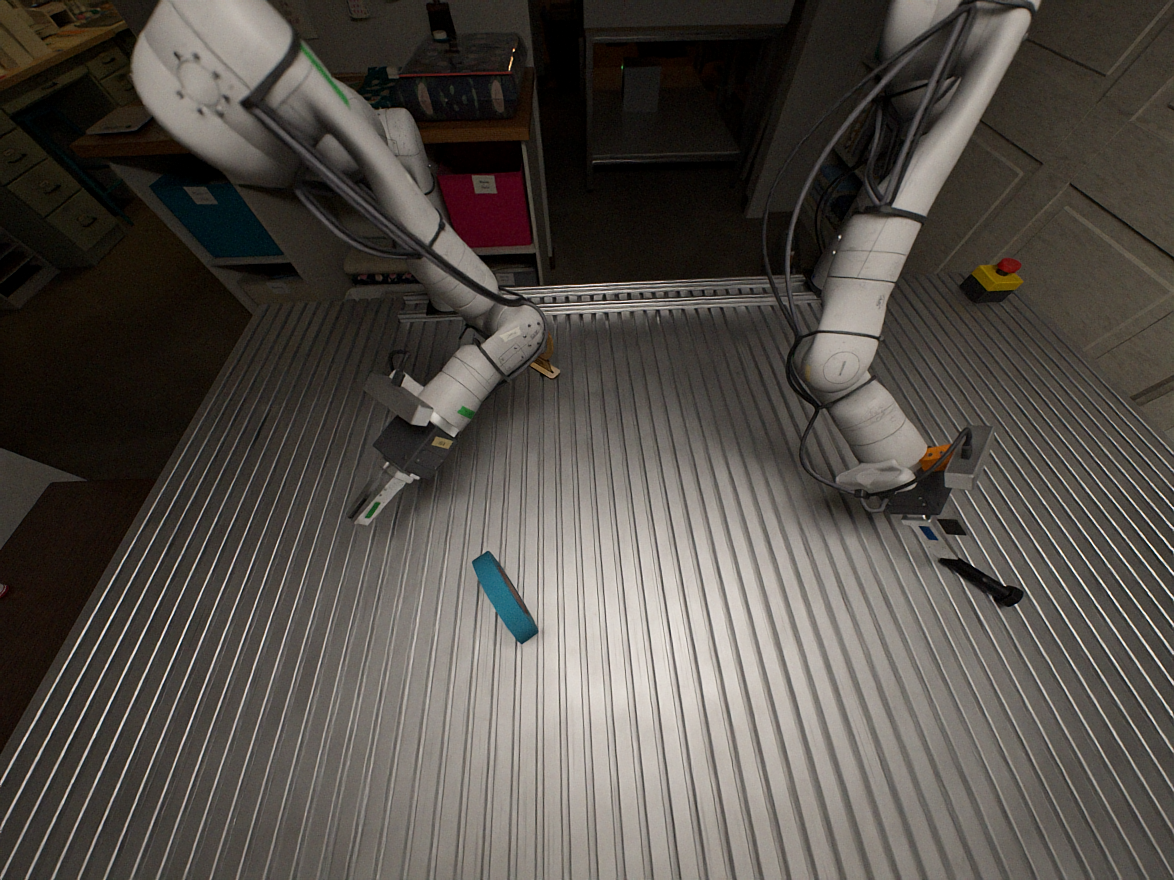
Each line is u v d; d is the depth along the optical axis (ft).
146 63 0.744
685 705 1.563
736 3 6.458
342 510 2.026
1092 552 1.863
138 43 0.749
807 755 1.501
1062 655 1.653
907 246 1.241
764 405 2.351
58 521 3.151
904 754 1.491
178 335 6.691
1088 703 1.546
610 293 2.903
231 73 0.761
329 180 0.945
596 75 11.061
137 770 1.468
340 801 1.448
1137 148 2.571
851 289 1.320
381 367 2.549
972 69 1.027
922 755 1.469
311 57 0.848
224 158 0.850
